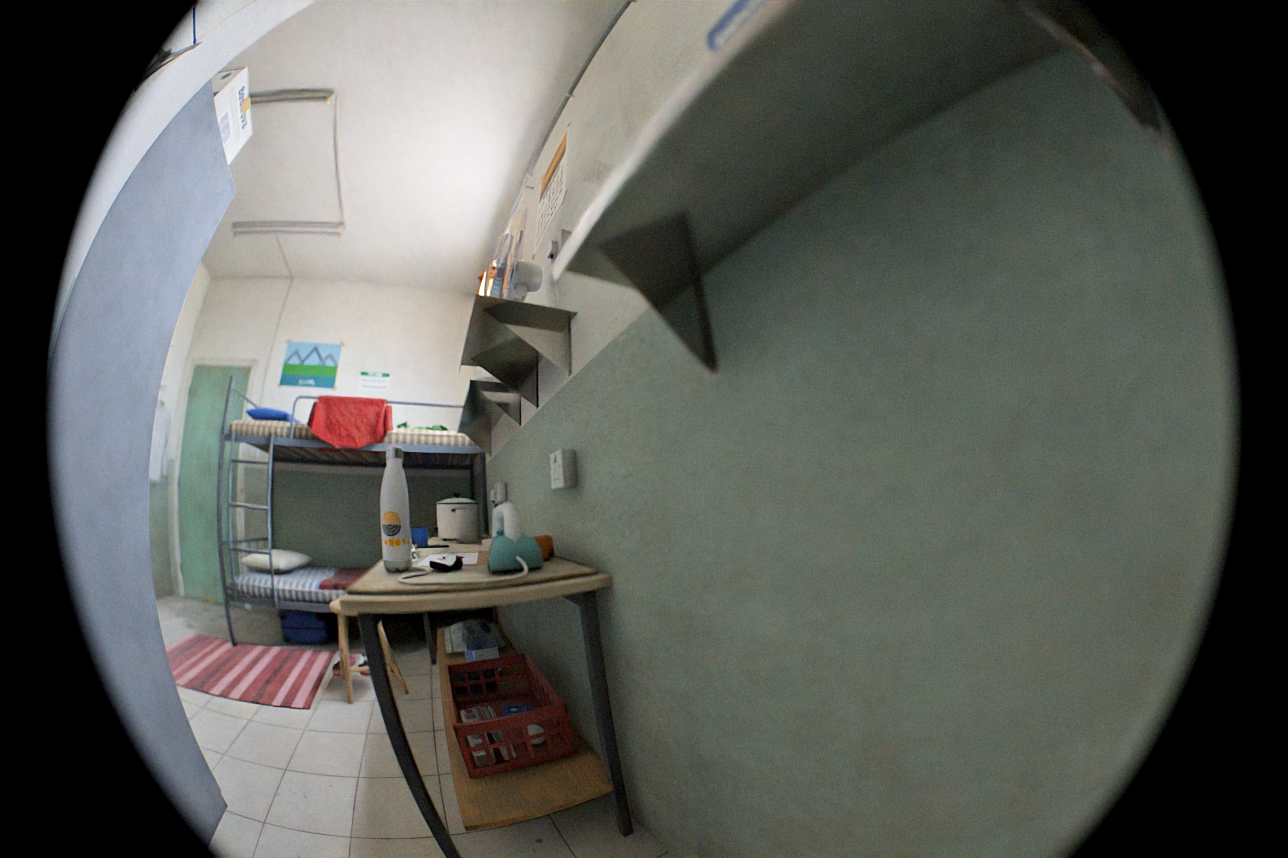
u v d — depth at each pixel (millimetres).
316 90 712
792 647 306
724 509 413
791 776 258
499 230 2389
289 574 1290
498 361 1055
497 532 727
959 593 176
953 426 200
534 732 653
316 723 572
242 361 1577
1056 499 117
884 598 234
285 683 694
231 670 496
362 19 500
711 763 368
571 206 989
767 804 268
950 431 202
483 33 898
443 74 1049
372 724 737
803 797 233
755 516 372
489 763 512
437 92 1142
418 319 2763
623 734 586
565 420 879
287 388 1883
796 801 238
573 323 872
